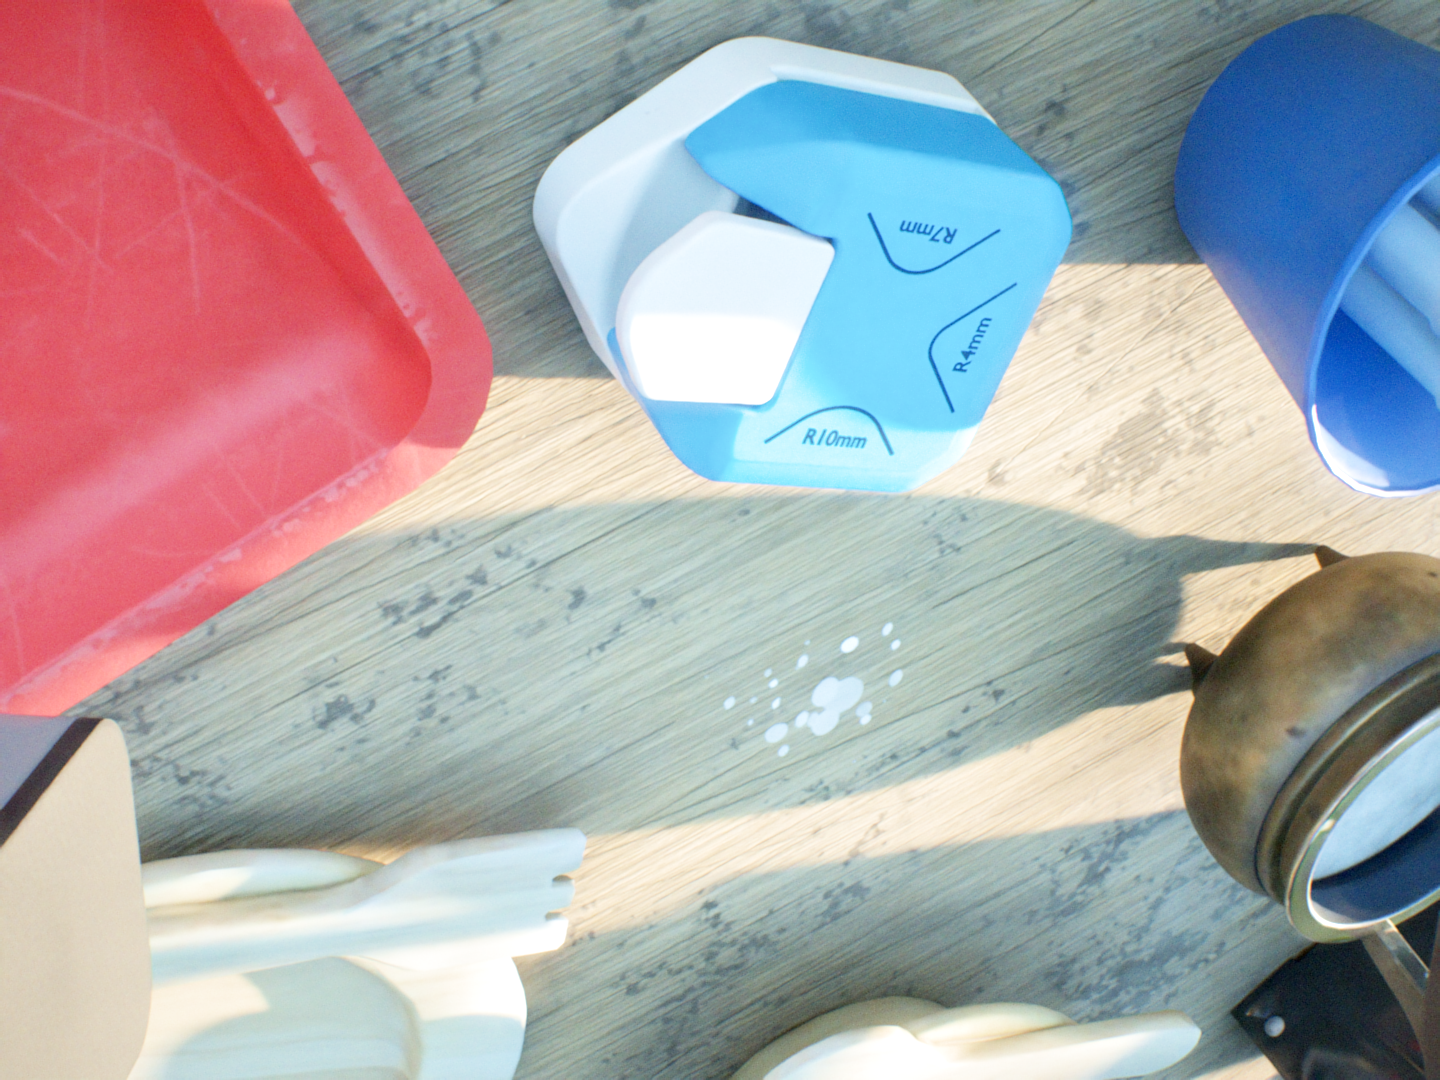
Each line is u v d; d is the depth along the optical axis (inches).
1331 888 17.01
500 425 12.90
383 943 14.35
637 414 13.30
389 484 11.68
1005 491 15.20
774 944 17.62
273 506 11.54
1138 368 14.97
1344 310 13.58
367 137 10.23
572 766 15.14
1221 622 17.40
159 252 10.99
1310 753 15.44
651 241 11.95
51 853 4.25
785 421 11.94
